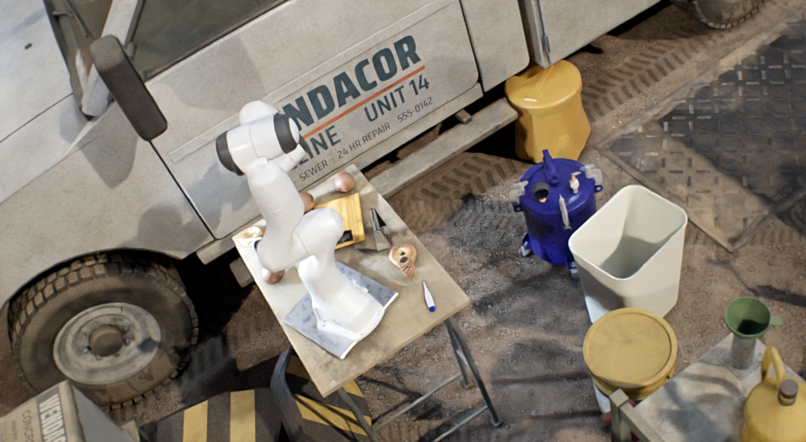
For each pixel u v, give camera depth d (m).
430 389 3.044
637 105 3.784
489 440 2.826
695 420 1.823
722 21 3.885
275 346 3.405
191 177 2.860
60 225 2.697
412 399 3.037
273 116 1.953
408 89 3.128
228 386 3.326
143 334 3.229
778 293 2.873
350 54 2.891
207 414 2.883
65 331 3.016
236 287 3.712
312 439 2.569
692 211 3.253
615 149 3.621
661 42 4.054
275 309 2.477
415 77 3.111
